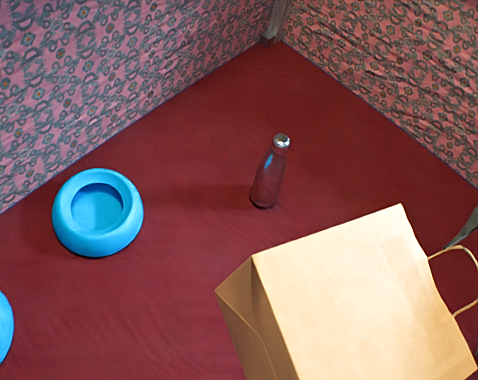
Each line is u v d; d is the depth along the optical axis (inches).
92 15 34.26
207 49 50.86
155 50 43.45
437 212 48.06
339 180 48.22
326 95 55.92
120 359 33.99
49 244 38.39
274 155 39.27
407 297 20.62
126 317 35.99
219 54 53.66
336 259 19.96
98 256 38.09
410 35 47.60
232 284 20.37
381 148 52.21
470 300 42.23
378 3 48.26
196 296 38.08
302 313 18.10
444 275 43.44
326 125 52.78
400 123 54.48
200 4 44.62
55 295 35.92
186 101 51.13
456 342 20.49
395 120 54.78
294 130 51.37
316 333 17.95
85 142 43.27
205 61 52.10
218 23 49.37
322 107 54.48
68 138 40.85
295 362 17.02
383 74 52.63
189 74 51.06
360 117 54.69
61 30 32.67
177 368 34.37
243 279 19.37
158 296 37.50
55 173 42.28
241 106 52.15
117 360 33.90
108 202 41.70
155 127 48.12
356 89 56.53
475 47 43.08
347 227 21.08
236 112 51.44
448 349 20.10
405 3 46.05
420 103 51.08
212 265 40.01
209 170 46.02
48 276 36.73
